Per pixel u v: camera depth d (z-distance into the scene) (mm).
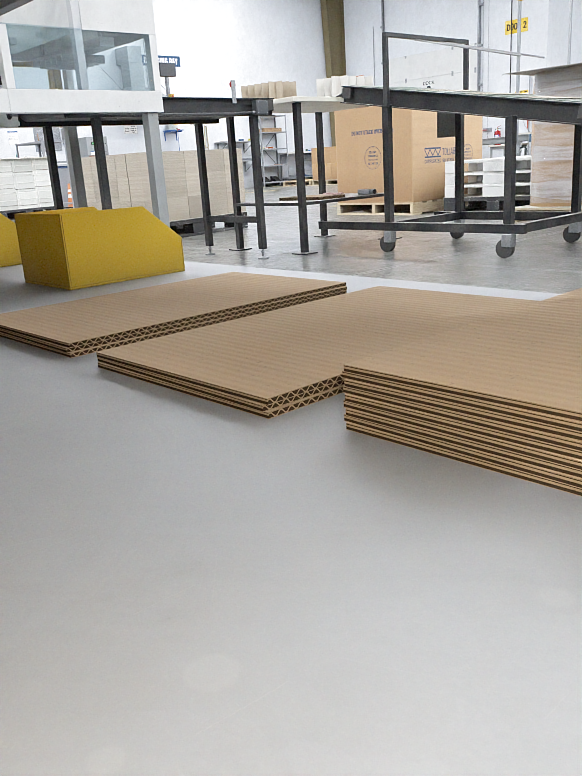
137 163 6075
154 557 219
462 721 148
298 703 156
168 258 820
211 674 166
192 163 6478
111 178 6333
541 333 333
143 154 6063
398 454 282
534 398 248
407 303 520
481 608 184
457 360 299
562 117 3636
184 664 170
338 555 213
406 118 7075
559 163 5499
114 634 183
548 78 5396
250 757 142
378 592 194
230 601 194
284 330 461
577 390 253
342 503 245
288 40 20249
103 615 191
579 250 4103
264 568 209
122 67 16881
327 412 335
